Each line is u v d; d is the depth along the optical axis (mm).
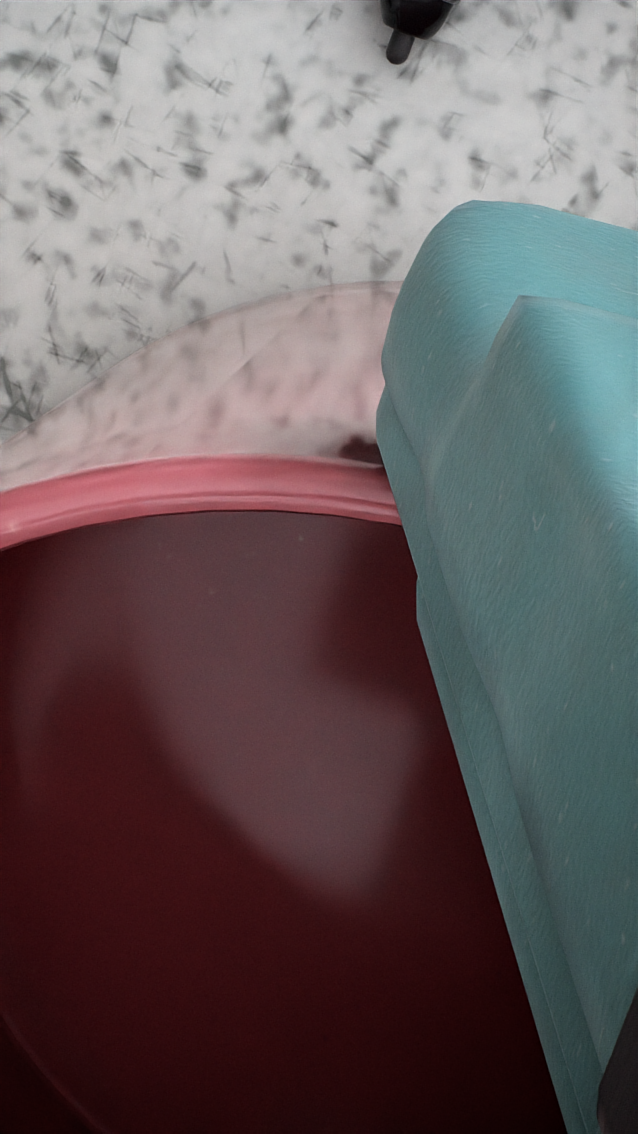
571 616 108
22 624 249
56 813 251
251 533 246
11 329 249
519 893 109
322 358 191
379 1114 253
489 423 125
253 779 249
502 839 112
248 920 251
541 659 110
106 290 248
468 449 126
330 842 249
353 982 251
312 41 243
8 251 248
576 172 242
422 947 250
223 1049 253
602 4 240
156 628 248
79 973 253
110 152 246
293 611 247
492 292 139
